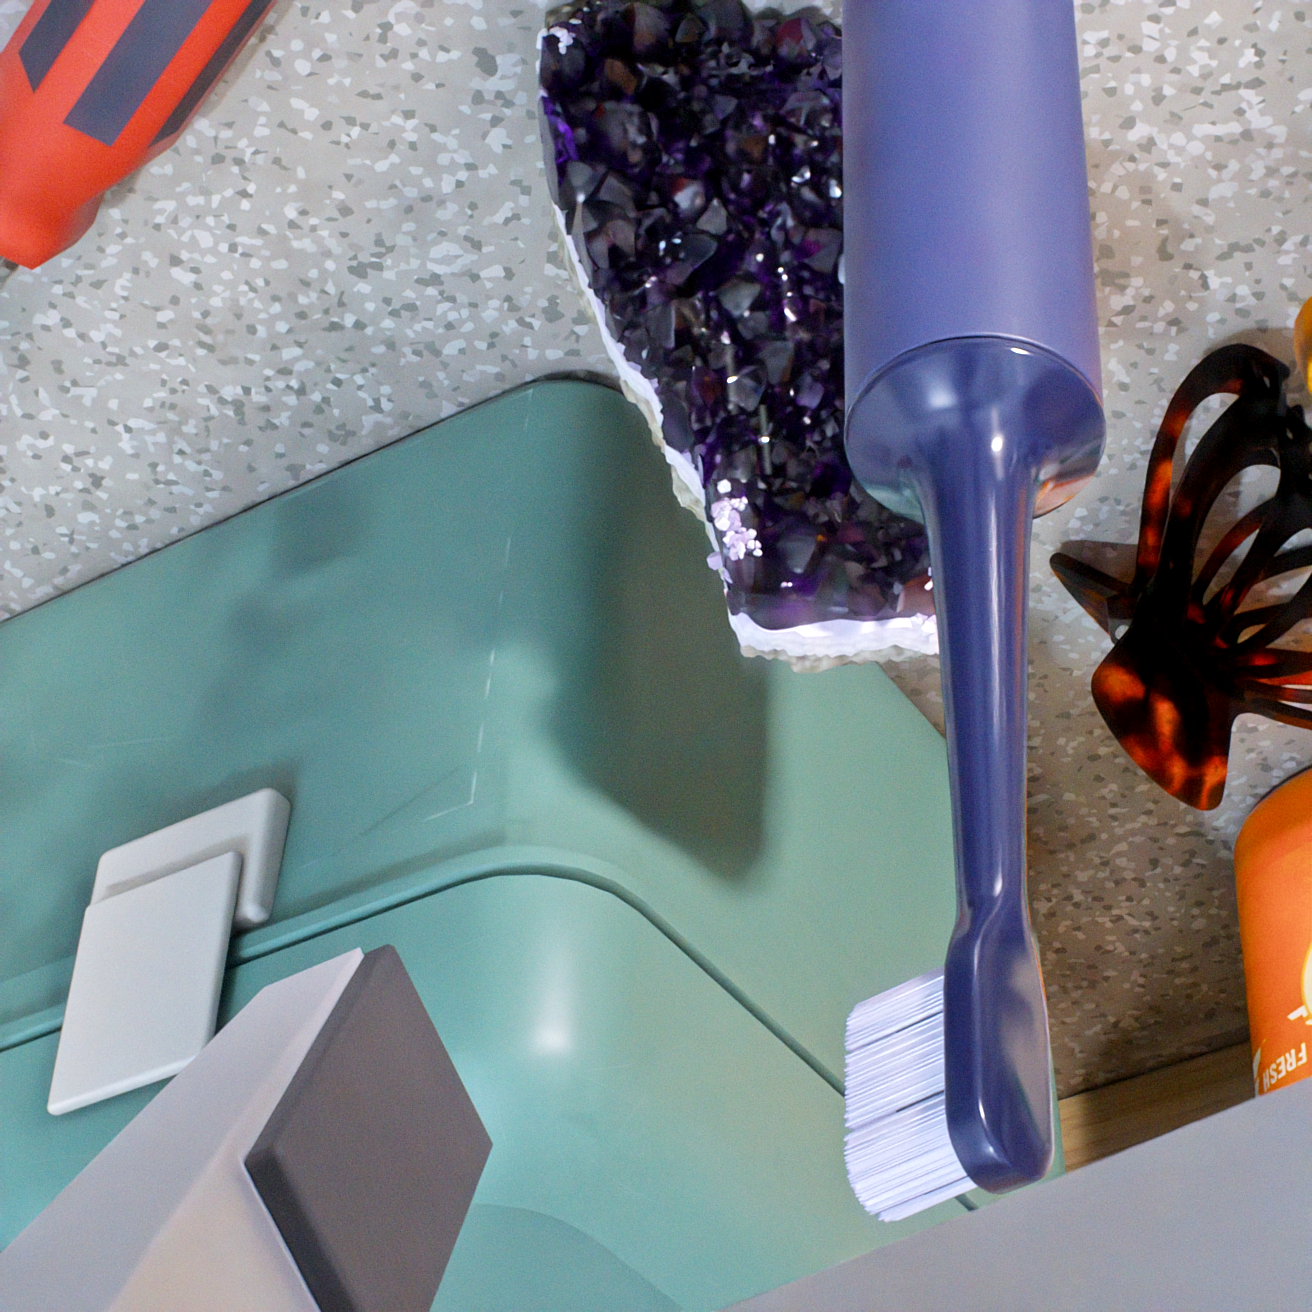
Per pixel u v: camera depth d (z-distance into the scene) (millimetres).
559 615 516
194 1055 479
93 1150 487
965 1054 253
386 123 520
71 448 585
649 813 500
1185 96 509
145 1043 488
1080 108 335
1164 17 497
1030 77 326
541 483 540
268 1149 143
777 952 523
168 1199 137
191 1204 136
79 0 474
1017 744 277
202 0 466
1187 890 681
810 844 553
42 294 554
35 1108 502
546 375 565
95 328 560
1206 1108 720
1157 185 524
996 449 297
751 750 546
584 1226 469
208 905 500
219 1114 149
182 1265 132
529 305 552
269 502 589
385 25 504
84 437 582
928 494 299
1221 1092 720
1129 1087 737
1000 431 298
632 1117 461
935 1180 254
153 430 580
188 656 568
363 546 557
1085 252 316
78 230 517
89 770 563
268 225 539
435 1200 162
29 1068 510
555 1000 457
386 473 569
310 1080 152
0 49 510
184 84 480
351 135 523
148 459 586
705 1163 473
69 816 557
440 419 575
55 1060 507
